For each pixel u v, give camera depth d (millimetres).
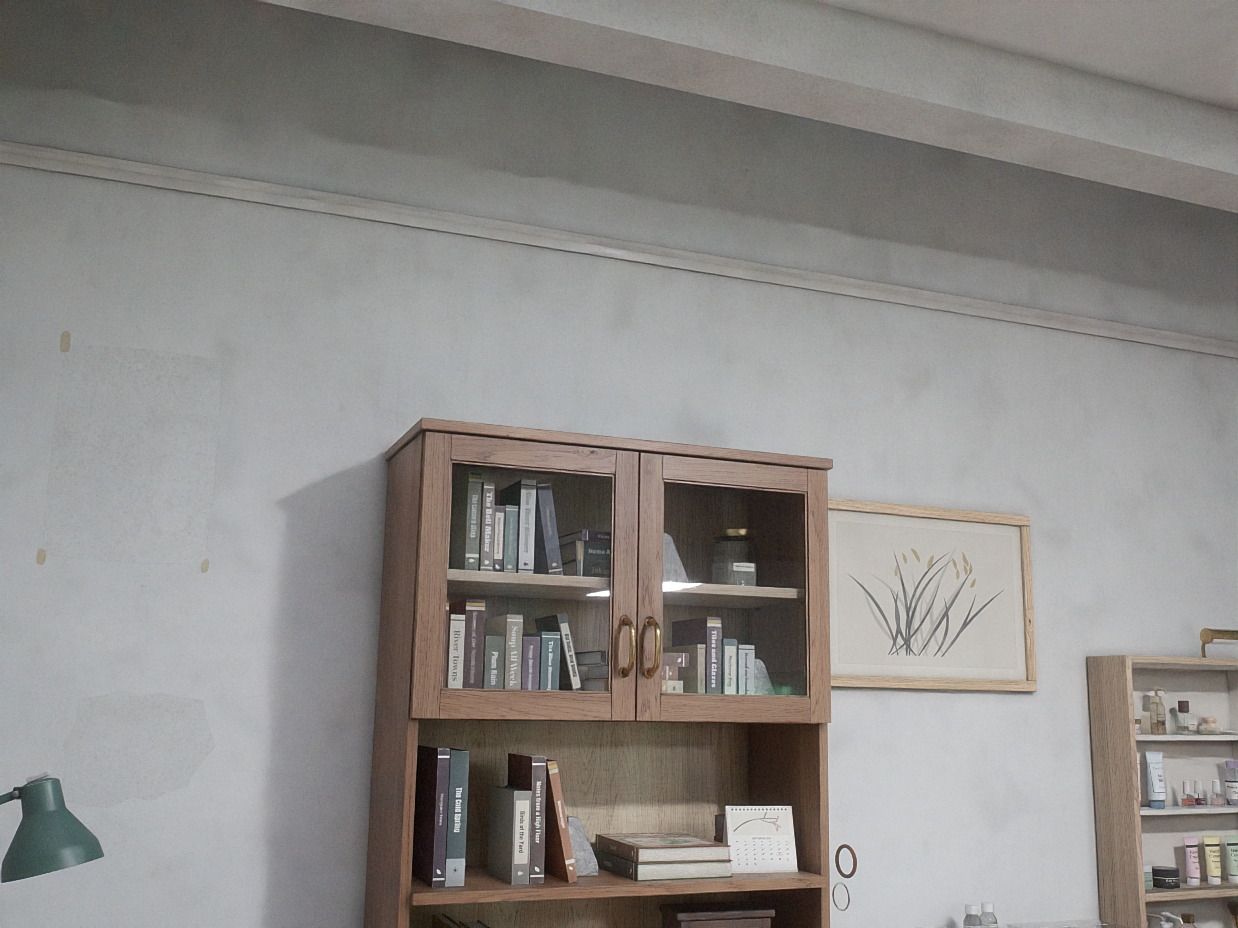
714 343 2877
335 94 2638
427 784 2235
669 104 2950
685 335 2852
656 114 2932
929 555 2983
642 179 2885
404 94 2698
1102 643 3148
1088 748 3072
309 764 2372
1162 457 3340
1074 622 3126
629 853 2315
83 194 2404
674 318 2850
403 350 2592
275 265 2522
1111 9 2392
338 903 2345
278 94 2590
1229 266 3575
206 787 2295
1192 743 3180
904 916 2794
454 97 2742
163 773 2271
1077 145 2624
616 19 2208
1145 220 3479
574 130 2840
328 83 2636
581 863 2314
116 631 2286
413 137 2688
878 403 3021
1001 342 3201
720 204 2953
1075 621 3128
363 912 2359
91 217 2402
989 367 3171
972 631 2990
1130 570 3226
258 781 2331
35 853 1508
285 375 2490
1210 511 3372
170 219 2459
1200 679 3229
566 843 2236
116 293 2395
